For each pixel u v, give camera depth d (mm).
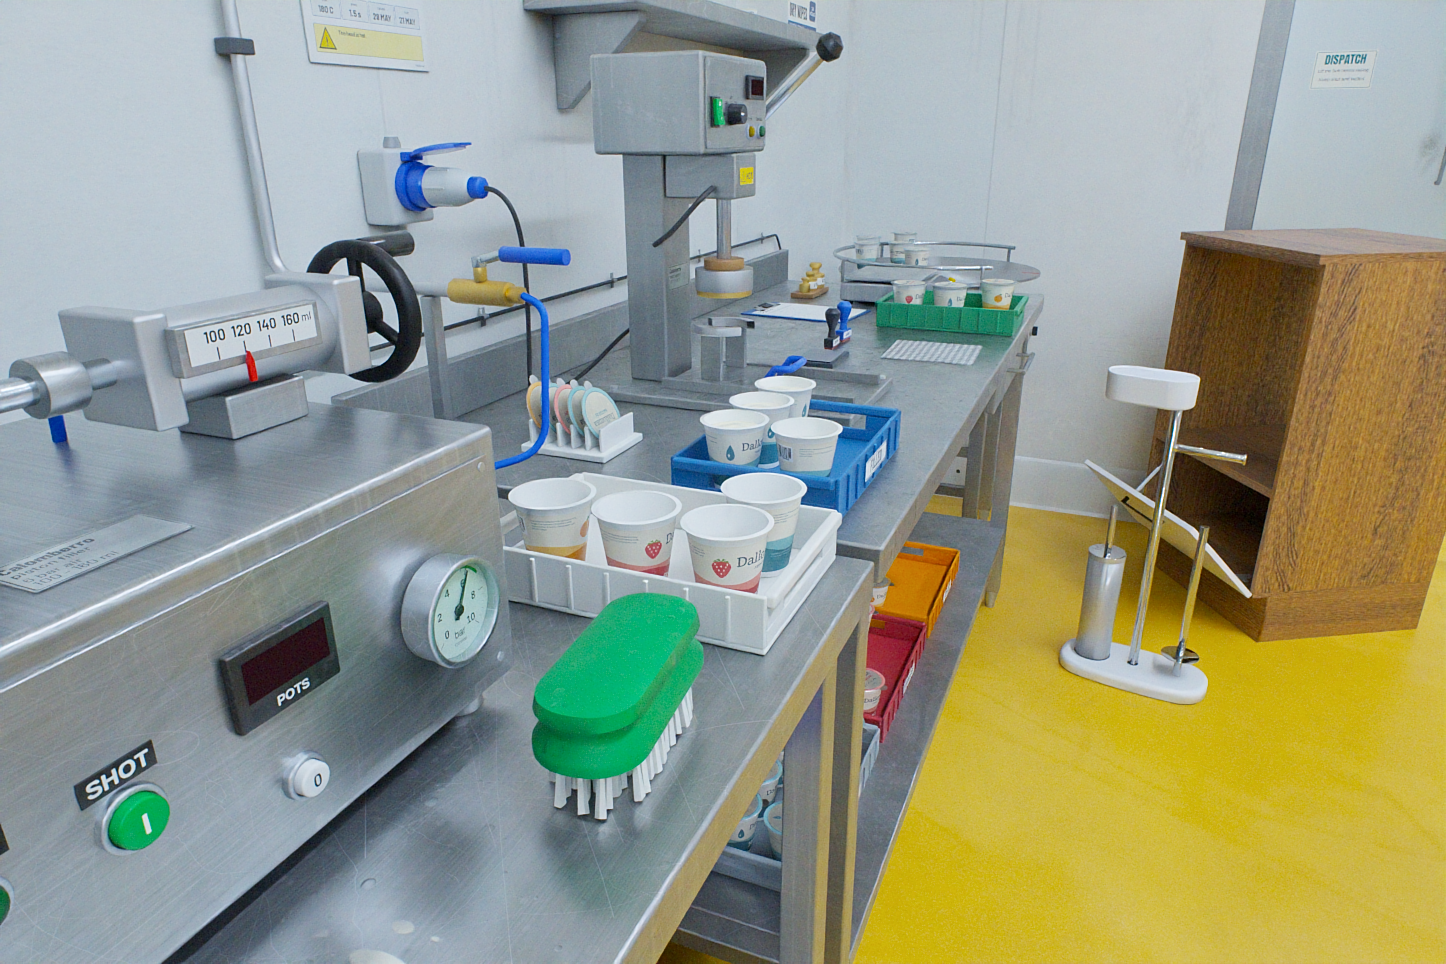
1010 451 2361
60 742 362
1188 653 2147
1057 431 3108
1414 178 5305
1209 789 1833
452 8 1290
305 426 593
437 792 566
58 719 361
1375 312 2073
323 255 666
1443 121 5172
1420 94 5173
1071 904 1563
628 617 610
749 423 1033
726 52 2122
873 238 2733
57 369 477
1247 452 2472
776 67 2181
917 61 2903
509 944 460
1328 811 1772
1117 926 1519
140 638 388
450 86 1307
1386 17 5121
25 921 359
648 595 639
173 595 402
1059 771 1887
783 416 1065
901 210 3071
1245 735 1995
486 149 1397
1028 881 1611
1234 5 2545
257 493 483
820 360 1574
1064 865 1646
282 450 548
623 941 461
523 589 785
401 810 551
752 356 1656
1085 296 2936
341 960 451
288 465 524
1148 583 2125
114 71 884
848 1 2880
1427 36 5080
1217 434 2619
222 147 998
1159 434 2645
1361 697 2126
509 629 645
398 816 546
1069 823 1745
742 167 1300
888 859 1357
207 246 997
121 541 426
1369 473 2222
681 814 547
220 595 421
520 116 1461
